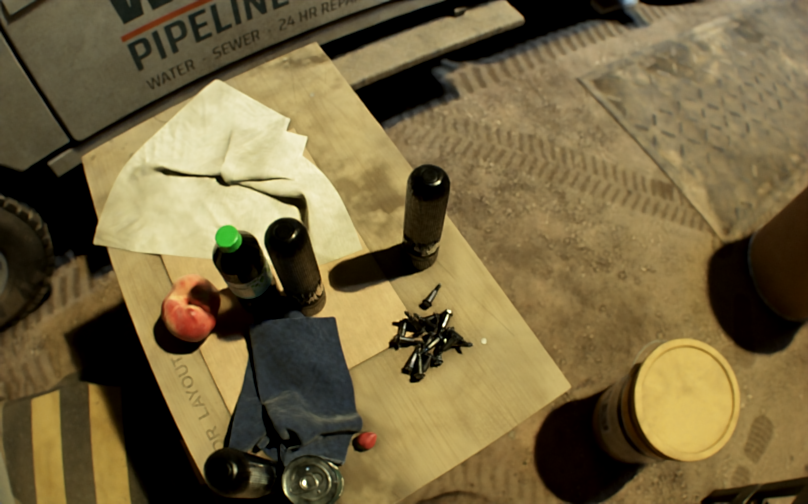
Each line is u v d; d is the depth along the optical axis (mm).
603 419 1417
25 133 1012
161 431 986
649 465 1468
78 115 1084
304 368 723
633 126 2028
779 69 2330
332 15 1340
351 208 869
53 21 849
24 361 1449
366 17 1430
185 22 1083
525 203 1837
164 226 826
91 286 1590
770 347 1658
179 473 975
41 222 1294
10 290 1360
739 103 2165
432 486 1419
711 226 1849
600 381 1581
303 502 582
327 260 821
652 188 1909
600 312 1681
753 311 1715
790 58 2386
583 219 1827
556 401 1548
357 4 1356
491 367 771
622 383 1361
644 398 1195
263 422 683
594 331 1652
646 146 1989
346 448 704
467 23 1651
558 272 1733
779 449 1493
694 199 1899
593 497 1422
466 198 1829
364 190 885
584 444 1493
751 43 2392
